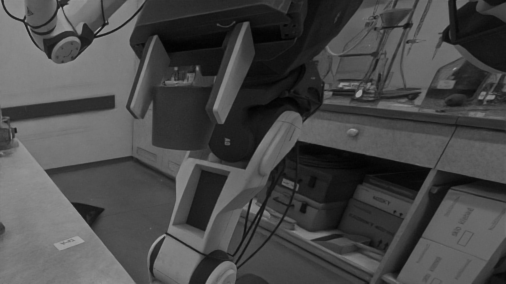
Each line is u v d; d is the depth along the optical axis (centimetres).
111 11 70.5
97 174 322.2
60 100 303.0
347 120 141.1
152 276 85.1
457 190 115.8
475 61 26.7
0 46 268.3
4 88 284.3
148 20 23.8
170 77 314.9
